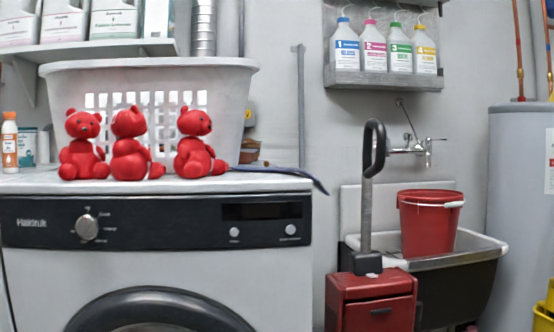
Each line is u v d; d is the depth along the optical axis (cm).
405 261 134.8
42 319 79.1
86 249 81.7
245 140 148.1
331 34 176.5
